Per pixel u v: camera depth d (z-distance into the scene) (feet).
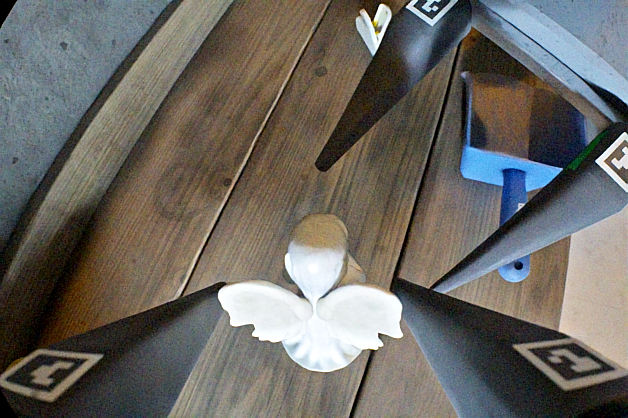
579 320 1.505
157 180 1.392
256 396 1.067
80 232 1.306
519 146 1.340
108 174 1.369
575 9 0.309
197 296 0.319
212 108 1.515
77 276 1.254
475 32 1.605
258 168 1.385
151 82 1.439
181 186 1.374
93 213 1.354
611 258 1.601
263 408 1.052
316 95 1.507
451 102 1.450
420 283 1.172
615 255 1.605
